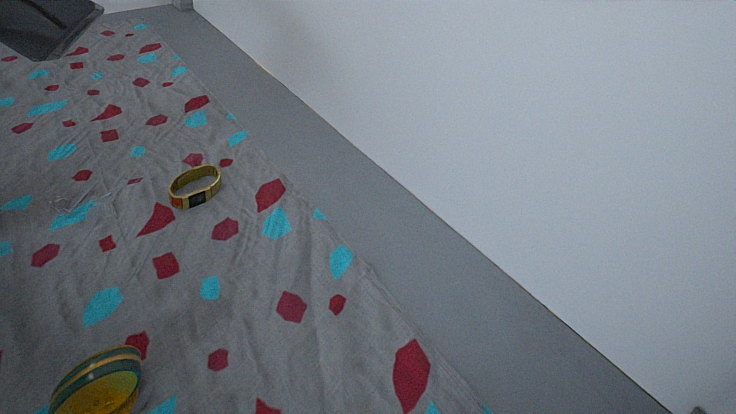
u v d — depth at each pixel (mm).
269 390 332
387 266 457
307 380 345
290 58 757
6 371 324
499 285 454
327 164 601
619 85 340
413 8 499
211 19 1025
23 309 367
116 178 521
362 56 593
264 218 495
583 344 405
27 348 340
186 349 354
